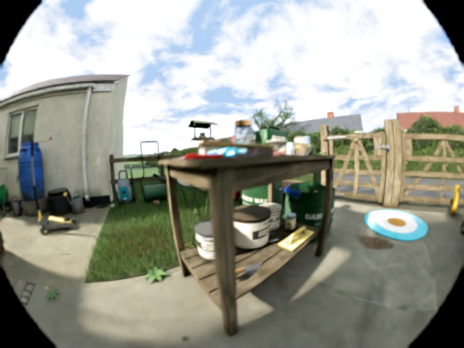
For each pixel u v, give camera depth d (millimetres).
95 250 804
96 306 318
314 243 1057
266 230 792
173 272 798
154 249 1028
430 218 570
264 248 773
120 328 265
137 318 370
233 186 353
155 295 566
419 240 461
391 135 1250
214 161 299
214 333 376
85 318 197
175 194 748
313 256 889
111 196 2300
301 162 558
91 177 1932
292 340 295
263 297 598
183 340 315
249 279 533
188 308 517
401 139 1121
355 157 1745
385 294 295
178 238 754
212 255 671
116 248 881
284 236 885
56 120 1351
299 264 835
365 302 333
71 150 1645
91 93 1779
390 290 294
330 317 353
